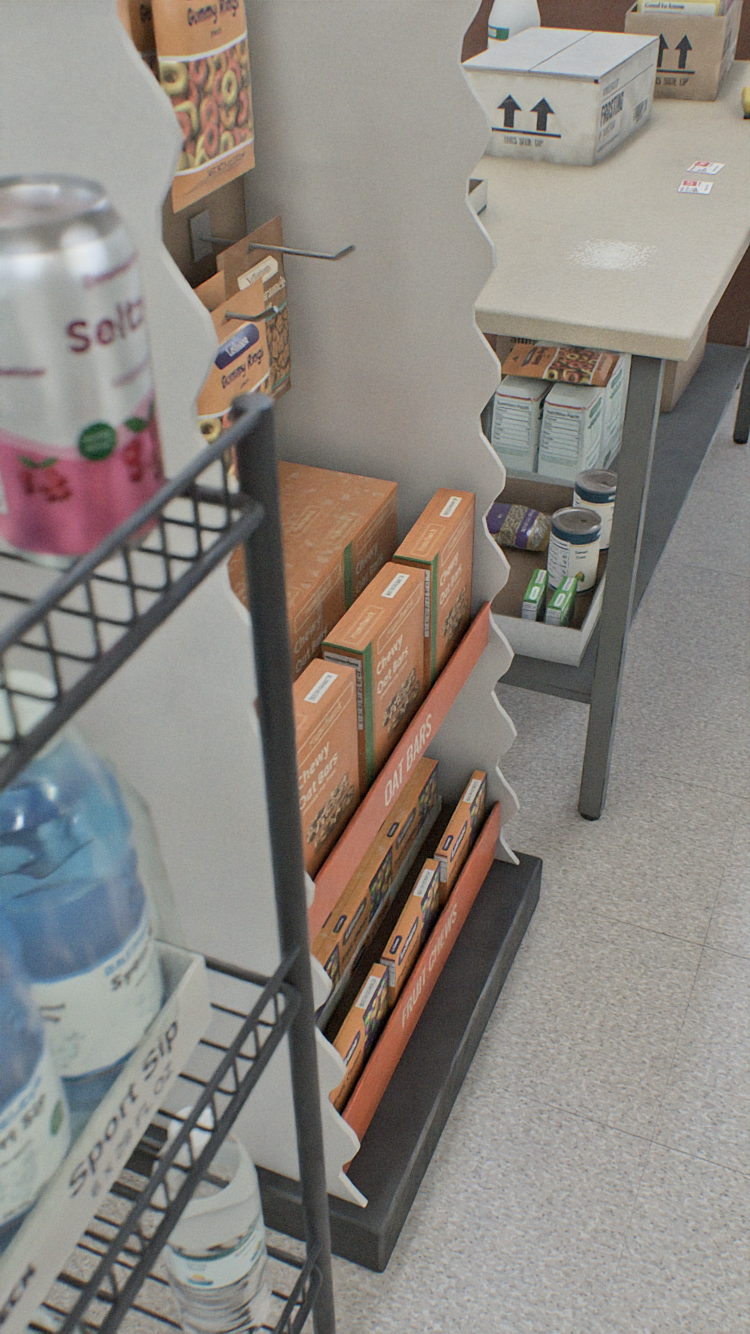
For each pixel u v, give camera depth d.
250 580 0.515
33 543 0.432
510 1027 1.527
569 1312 1.253
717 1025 1.525
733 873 1.726
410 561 1.207
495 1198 1.351
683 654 2.133
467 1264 1.293
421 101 1.114
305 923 0.646
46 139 0.698
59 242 0.376
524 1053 1.497
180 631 0.882
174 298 0.724
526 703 2.032
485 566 1.376
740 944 1.626
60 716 0.380
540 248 1.538
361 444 1.349
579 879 1.721
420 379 1.275
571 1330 1.239
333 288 1.255
